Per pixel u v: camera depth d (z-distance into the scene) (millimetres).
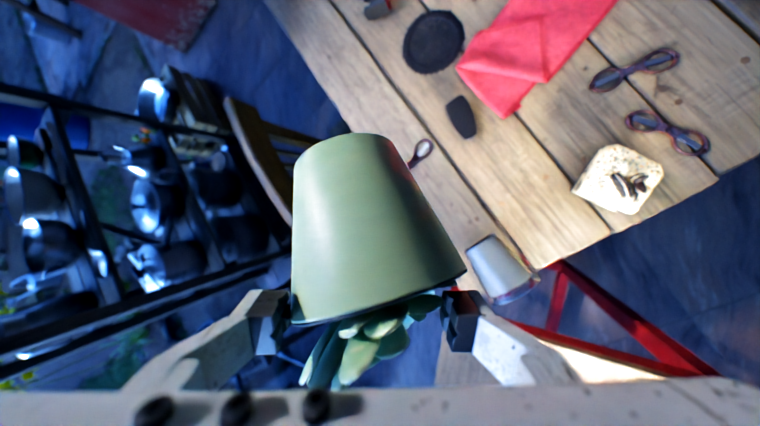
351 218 91
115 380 2622
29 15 2412
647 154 339
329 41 518
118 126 2291
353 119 507
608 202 327
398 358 1334
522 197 400
